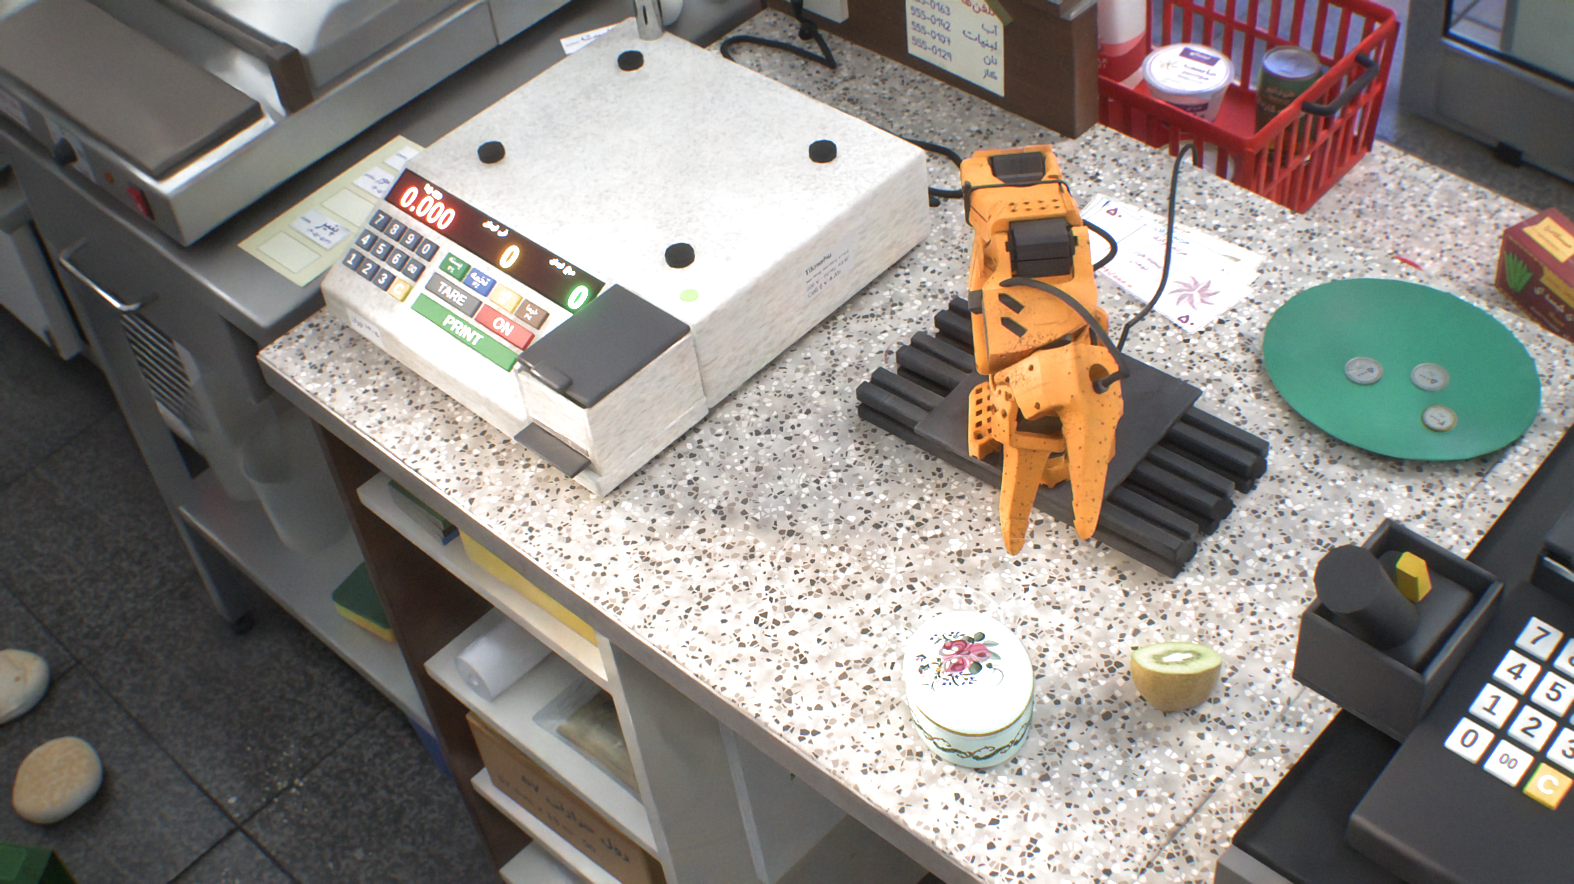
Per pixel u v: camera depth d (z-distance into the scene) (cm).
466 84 178.3
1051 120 162.4
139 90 170.5
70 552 268.1
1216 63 190.4
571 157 151.2
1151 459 131.6
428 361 145.3
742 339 140.5
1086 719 120.3
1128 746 118.5
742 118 152.3
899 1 167.3
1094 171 158.8
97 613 259.2
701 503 137.1
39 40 179.9
